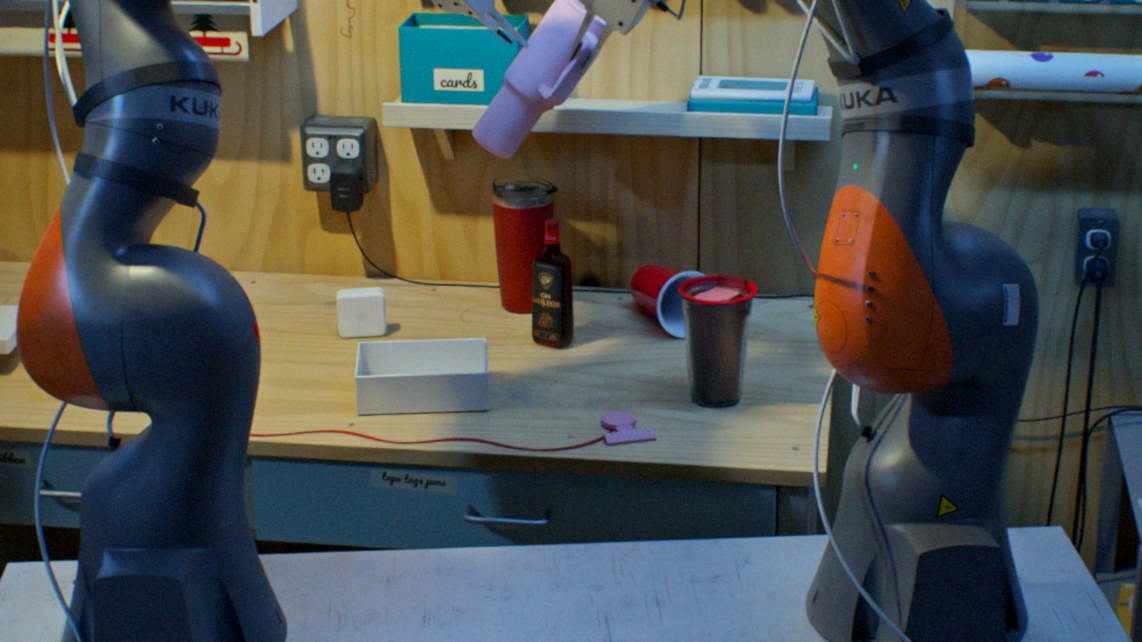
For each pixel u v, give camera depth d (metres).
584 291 3.000
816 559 2.335
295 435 2.531
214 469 2.040
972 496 2.086
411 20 2.883
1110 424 2.941
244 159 3.039
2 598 2.265
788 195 2.932
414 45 2.821
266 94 2.996
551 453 2.474
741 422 2.555
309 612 2.231
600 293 2.994
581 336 2.834
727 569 2.315
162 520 2.036
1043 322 2.943
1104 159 2.844
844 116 2.064
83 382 1.990
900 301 1.993
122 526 2.042
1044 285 2.922
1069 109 2.826
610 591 2.269
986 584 2.059
